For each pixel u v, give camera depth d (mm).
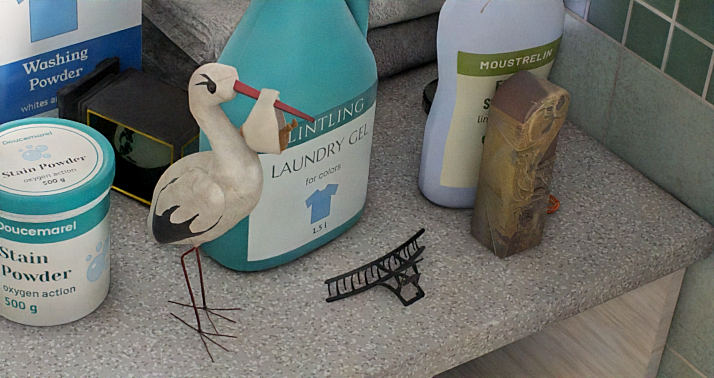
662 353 1333
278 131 969
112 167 1020
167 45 1306
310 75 1054
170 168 1000
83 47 1217
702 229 1221
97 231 1031
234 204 978
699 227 1223
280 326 1075
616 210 1234
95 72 1195
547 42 1150
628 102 1279
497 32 1120
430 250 1166
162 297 1091
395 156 1275
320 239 1150
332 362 1047
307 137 1075
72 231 1009
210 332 1063
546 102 1088
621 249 1188
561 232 1201
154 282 1105
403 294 1118
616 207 1238
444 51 1140
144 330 1058
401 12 1331
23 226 995
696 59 1194
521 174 1120
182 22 1267
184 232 1005
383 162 1265
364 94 1105
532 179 1132
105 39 1228
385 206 1211
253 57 1038
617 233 1206
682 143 1236
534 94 1092
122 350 1038
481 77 1142
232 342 1056
